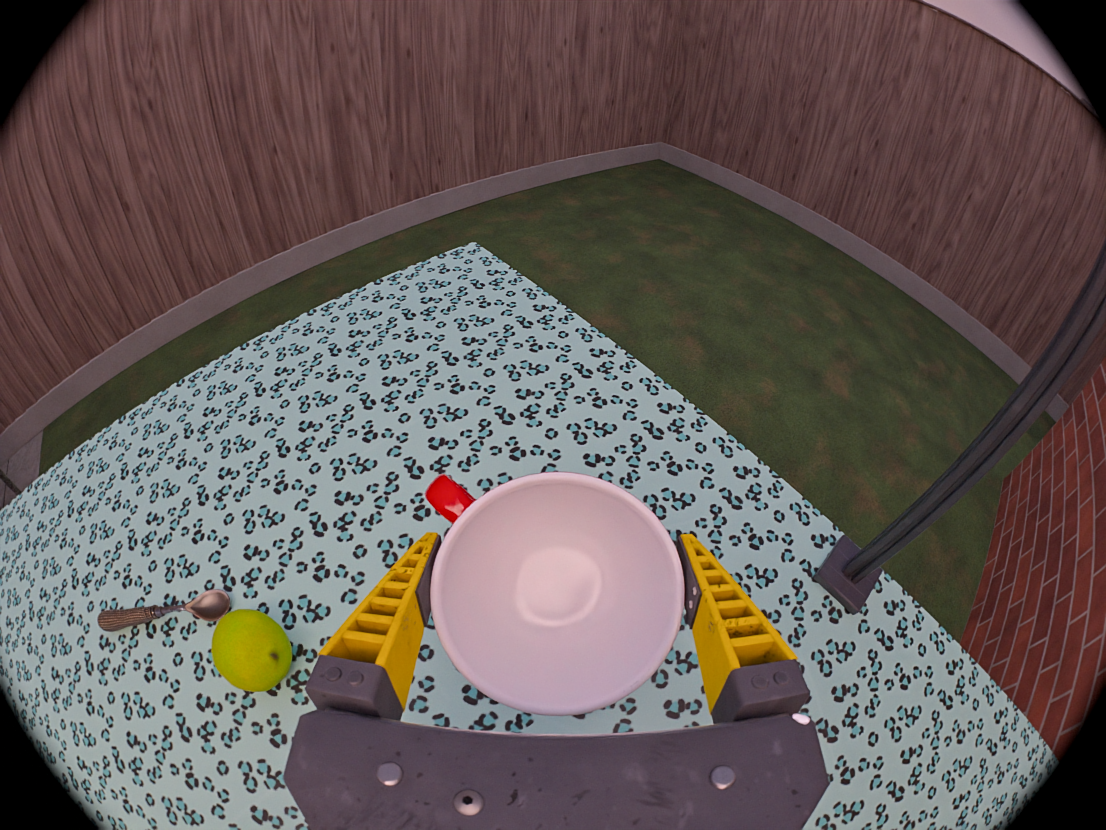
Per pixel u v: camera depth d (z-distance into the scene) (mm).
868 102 1880
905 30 1407
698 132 2945
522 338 569
